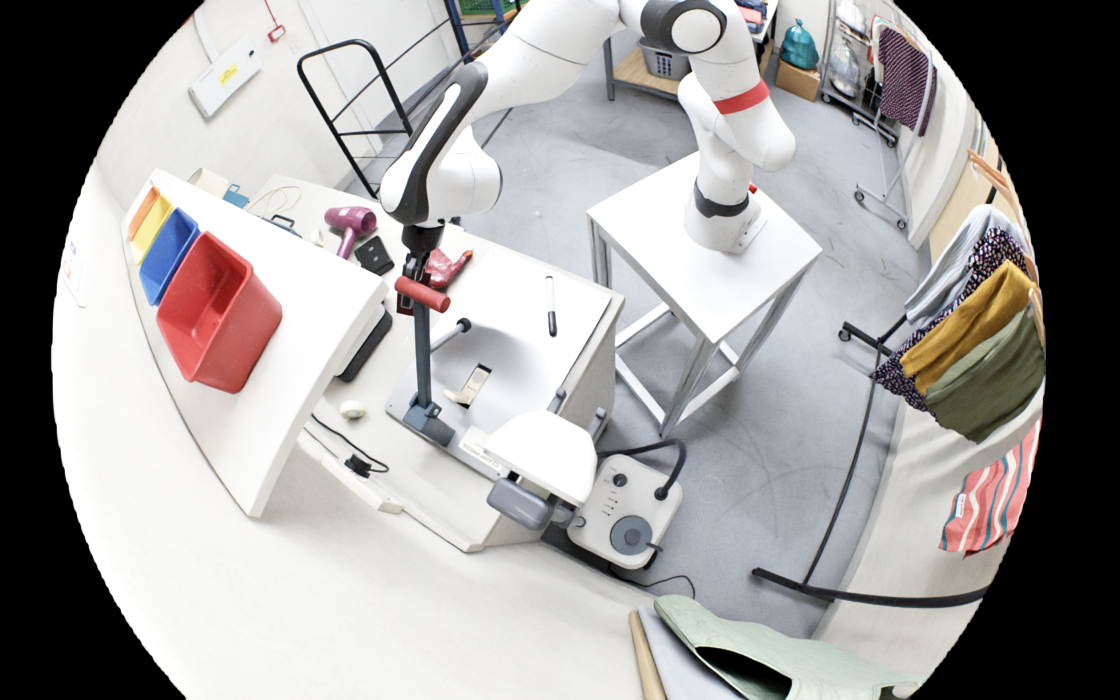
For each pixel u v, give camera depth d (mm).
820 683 213
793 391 1674
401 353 953
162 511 166
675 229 942
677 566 1490
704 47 360
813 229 1960
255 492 282
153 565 110
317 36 1561
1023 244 269
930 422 1162
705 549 1498
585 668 400
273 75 1504
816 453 1557
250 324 300
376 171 2547
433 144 464
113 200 776
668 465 1648
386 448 874
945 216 1371
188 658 71
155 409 278
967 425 648
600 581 1263
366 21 1792
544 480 433
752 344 1406
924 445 1151
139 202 583
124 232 623
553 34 366
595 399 1201
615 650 527
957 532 456
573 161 2310
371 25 1850
